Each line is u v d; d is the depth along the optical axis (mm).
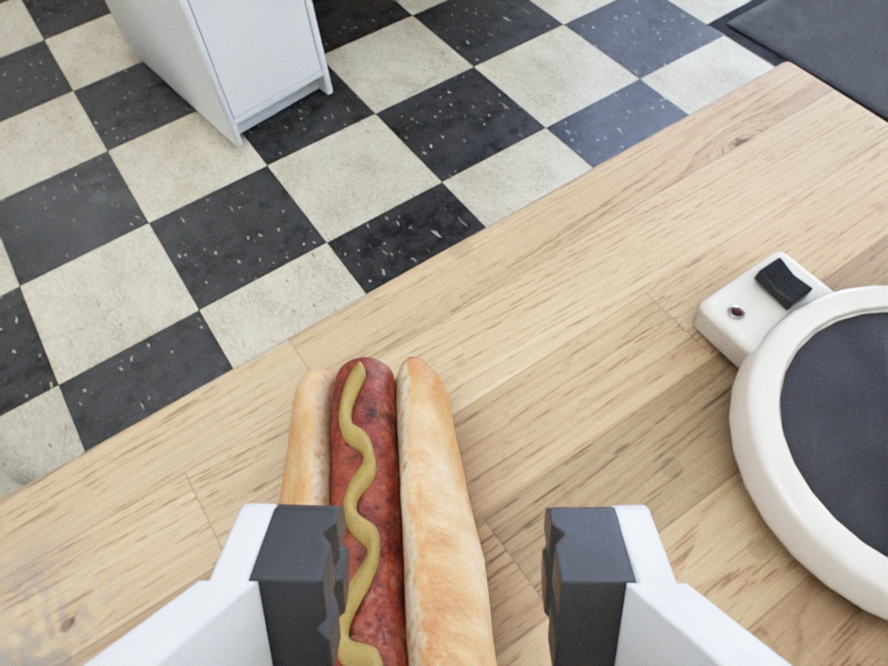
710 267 302
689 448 257
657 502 247
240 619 85
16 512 258
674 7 1922
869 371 247
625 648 89
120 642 77
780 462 227
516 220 324
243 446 268
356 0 2029
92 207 1621
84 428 1299
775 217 316
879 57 1746
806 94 361
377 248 1500
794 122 350
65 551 249
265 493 257
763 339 257
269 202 1595
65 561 247
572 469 256
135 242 1552
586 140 1647
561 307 295
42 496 261
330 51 1899
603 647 92
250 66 1582
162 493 259
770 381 244
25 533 254
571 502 249
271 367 287
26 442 1290
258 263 1496
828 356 251
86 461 268
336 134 1710
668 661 82
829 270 298
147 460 267
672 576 87
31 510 259
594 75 1778
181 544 248
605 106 1710
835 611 223
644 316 290
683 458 255
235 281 1473
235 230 1553
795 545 221
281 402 278
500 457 260
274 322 1408
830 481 226
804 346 254
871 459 229
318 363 287
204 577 241
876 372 246
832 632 220
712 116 355
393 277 1454
